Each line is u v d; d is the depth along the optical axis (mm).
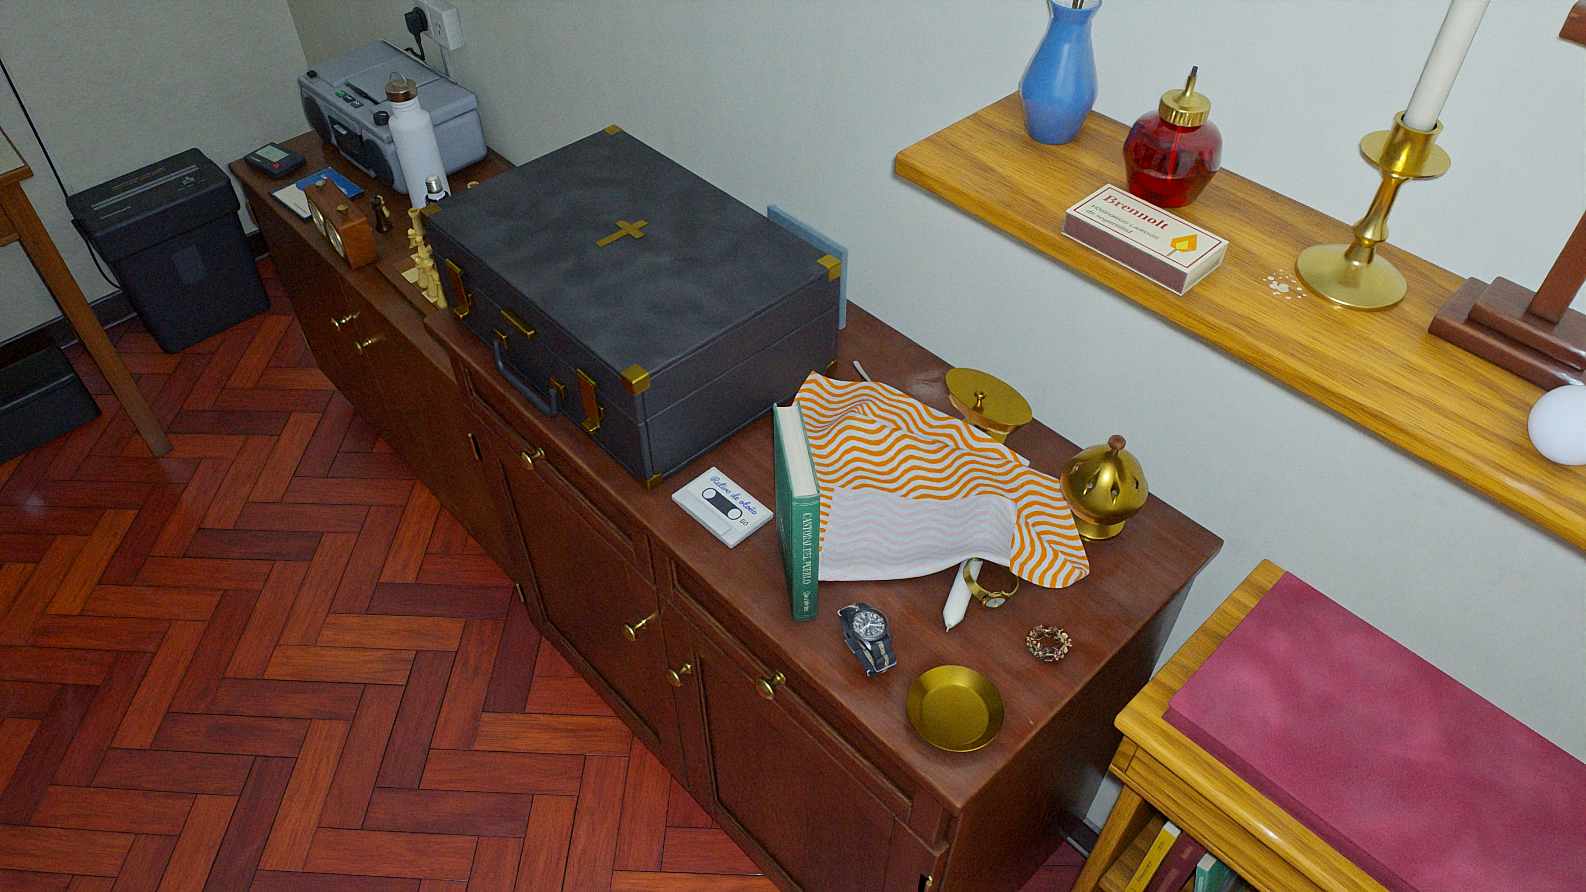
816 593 1039
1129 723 919
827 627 1063
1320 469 1006
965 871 1179
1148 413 1138
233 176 2704
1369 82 792
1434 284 801
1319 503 1027
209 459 2335
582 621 1669
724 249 1225
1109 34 940
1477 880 789
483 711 1894
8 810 1751
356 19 2275
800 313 1205
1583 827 816
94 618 2033
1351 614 964
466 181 1981
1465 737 874
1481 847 807
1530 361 714
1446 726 882
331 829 1737
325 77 1988
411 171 1828
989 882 1339
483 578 2103
